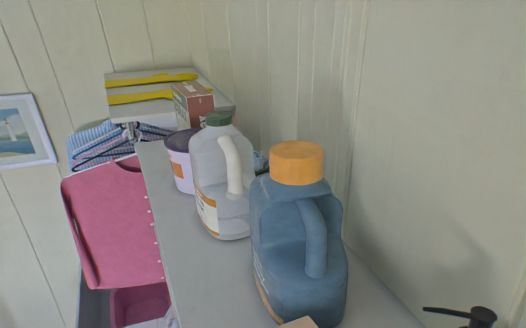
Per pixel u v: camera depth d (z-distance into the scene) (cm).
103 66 168.0
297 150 51.3
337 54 63.4
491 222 42.9
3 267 203.4
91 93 172.1
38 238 200.5
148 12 162.5
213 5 124.6
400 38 49.4
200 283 66.9
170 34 168.8
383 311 60.8
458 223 47.2
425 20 45.2
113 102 128.9
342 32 60.8
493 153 40.6
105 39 163.2
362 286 65.3
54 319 228.9
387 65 52.6
